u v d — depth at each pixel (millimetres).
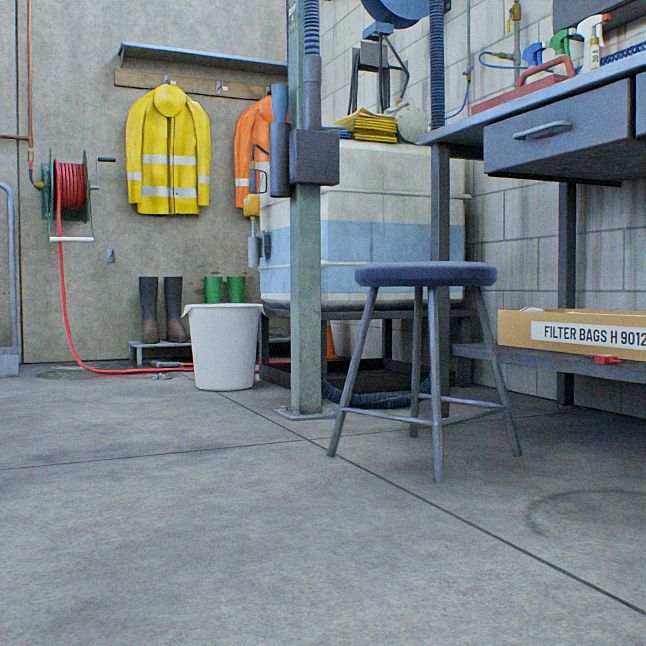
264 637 820
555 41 2108
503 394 1645
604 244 2277
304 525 1214
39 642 805
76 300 3952
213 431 2020
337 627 844
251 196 2976
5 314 3801
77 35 3888
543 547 1099
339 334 4203
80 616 872
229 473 1559
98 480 1502
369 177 2636
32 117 3812
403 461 1659
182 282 4065
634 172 1895
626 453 1715
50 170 3625
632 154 1637
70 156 3904
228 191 4291
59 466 1620
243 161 4204
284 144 2167
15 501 1350
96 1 3922
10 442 1875
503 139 1793
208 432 2006
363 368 3397
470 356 2051
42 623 852
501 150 1802
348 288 2618
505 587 953
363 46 3267
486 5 2811
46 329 3892
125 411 2354
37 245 3853
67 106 3885
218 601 916
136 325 4097
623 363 1612
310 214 2209
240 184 4222
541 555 1066
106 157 3737
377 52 3299
